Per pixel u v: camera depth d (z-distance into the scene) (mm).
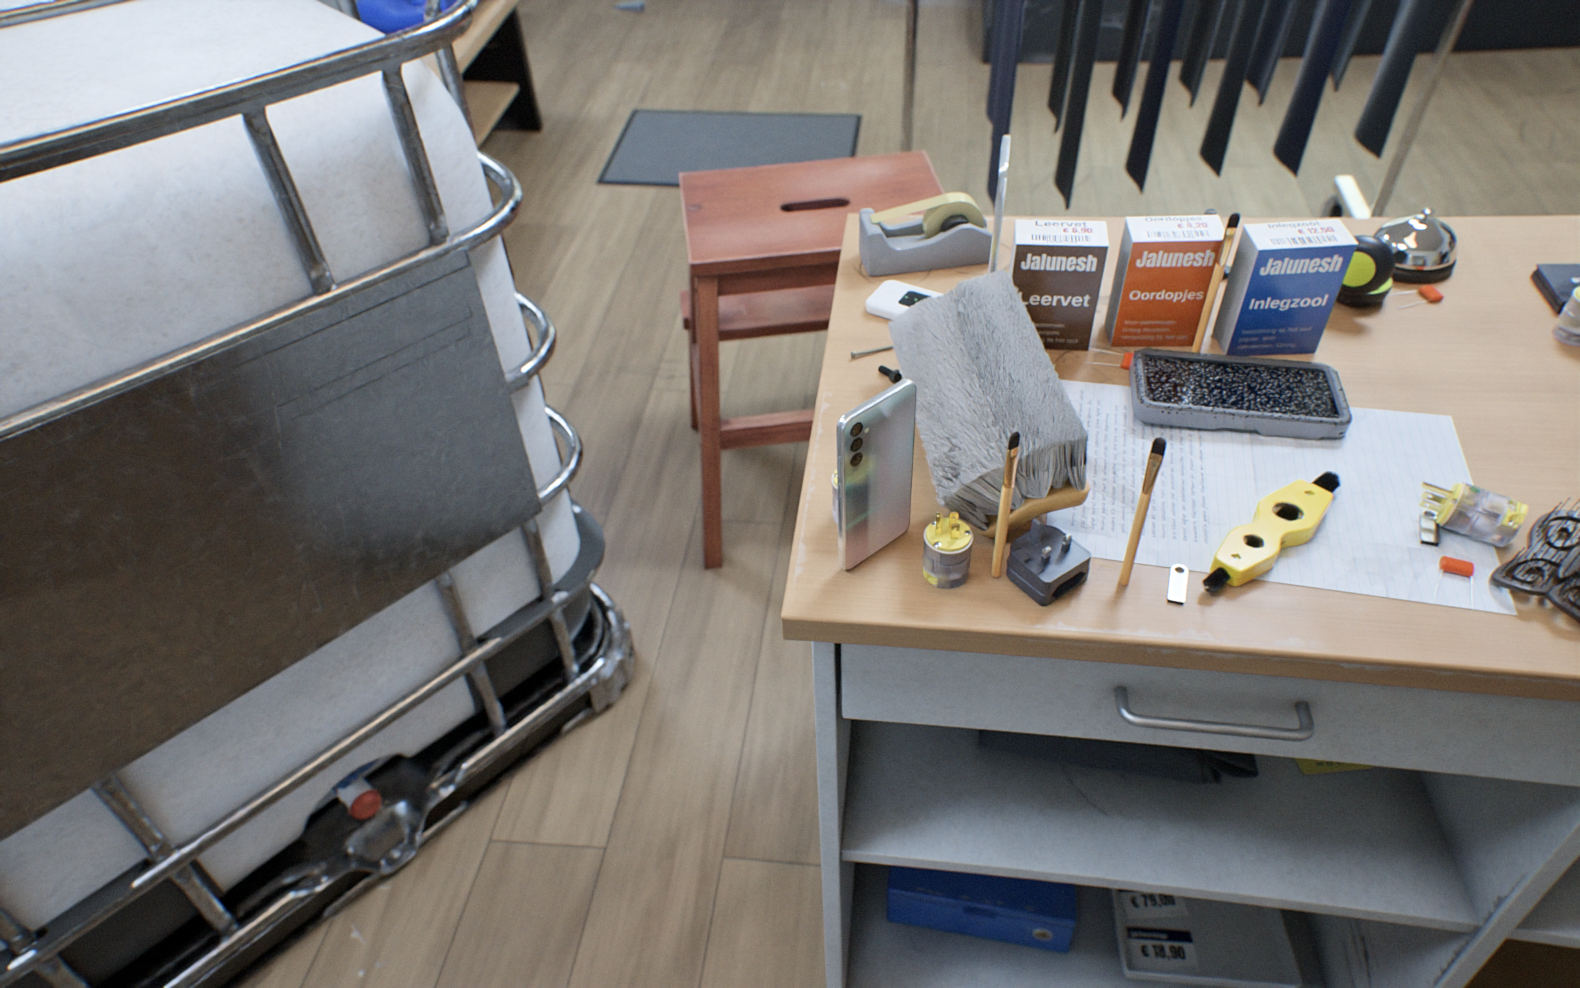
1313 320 1054
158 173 1080
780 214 1899
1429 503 893
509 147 3602
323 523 1313
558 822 1789
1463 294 1143
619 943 1643
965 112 3702
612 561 2214
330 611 1383
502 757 1883
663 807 1801
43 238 1029
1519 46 3799
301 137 1150
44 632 1145
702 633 2068
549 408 1716
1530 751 907
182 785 1399
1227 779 1226
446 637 1603
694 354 2187
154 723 1284
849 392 1061
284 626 1345
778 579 2163
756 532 2263
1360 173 3277
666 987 1595
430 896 1709
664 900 1687
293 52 1186
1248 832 1181
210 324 1147
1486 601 847
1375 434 990
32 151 948
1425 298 1141
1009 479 801
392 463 1342
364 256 1230
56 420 1056
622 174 3440
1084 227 1040
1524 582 844
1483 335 1092
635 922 1664
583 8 4488
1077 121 2359
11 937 1310
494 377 1393
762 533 2260
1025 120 3640
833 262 1828
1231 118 2337
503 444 1456
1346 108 3585
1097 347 1101
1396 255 1153
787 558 2205
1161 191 3258
